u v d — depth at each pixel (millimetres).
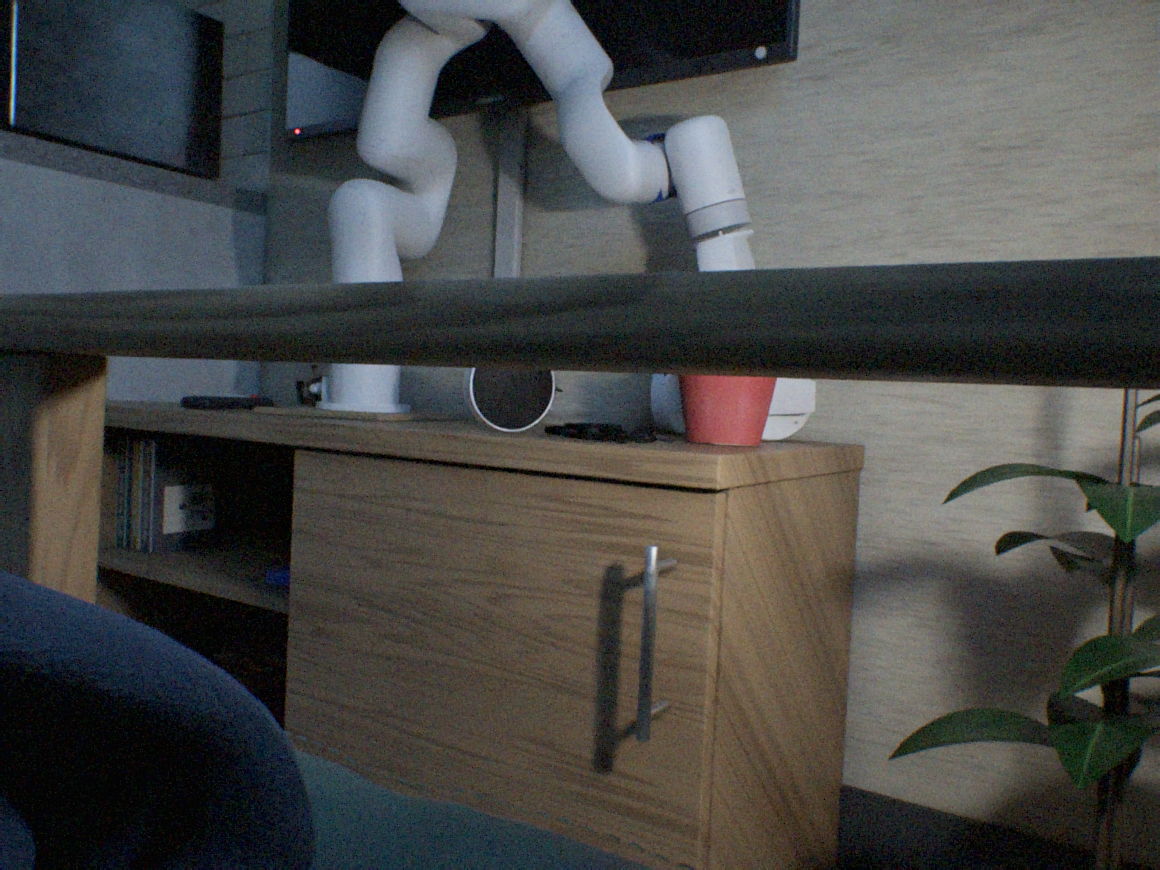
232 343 322
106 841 158
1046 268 188
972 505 1067
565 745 892
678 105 1271
